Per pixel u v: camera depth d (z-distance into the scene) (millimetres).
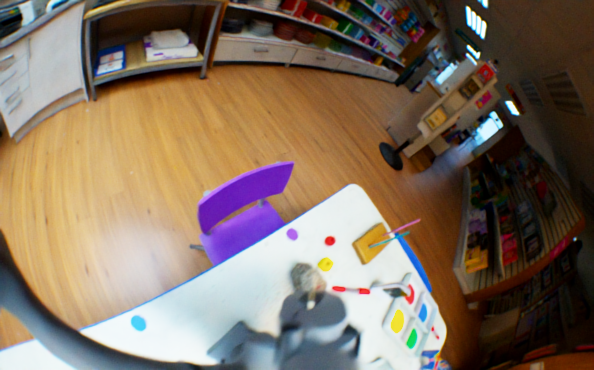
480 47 2831
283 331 120
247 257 364
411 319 424
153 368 82
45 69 323
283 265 386
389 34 3041
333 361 90
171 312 254
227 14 1461
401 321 417
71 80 625
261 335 216
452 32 4037
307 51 2055
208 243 577
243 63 1803
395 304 424
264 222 703
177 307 263
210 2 887
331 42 2313
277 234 417
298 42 1956
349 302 399
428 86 1834
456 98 1315
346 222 518
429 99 1889
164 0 687
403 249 606
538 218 1027
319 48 2161
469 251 1713
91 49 813
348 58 2582
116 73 894
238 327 267
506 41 1156
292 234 432
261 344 192
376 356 342
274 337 215
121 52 978
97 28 701
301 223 457
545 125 1293
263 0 1279
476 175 3366
